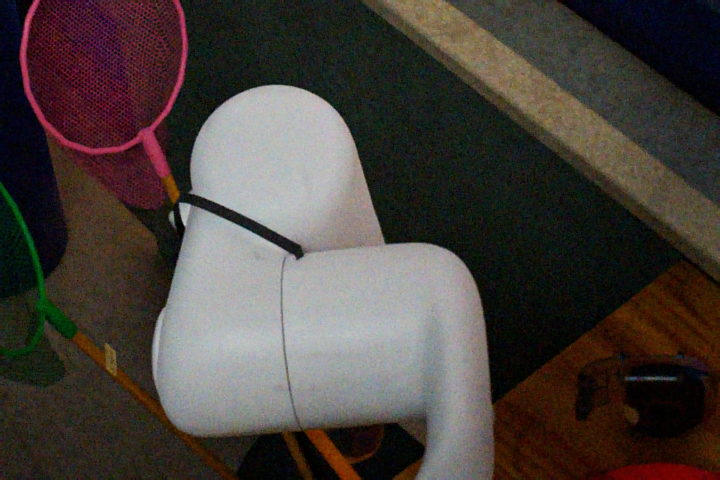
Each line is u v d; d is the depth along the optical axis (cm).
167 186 157.7
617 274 144.2
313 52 172.0
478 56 143.6
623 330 130.2
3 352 134.3
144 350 228.7
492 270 162.4
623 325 130.6
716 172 131.9
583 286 149.8
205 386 74.7
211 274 76.3
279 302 74.6
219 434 76.5
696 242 127.5
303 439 172.9
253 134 79.0
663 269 138.0
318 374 73.7
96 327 232.3
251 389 74.4
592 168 134.2
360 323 73.5
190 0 190.8
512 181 151.6
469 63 143.2
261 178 77.9
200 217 78.2
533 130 138.8
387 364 73.2
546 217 149.6
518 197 152.0
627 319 130.9
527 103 139.3
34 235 233.0
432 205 166.3
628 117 137.0
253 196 77.6
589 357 128.9
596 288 148.1
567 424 125.0
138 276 237.6
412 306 73.3
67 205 248.1
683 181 131.7
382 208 175.7
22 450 219.7
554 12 146.2
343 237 80.3
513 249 157.1
